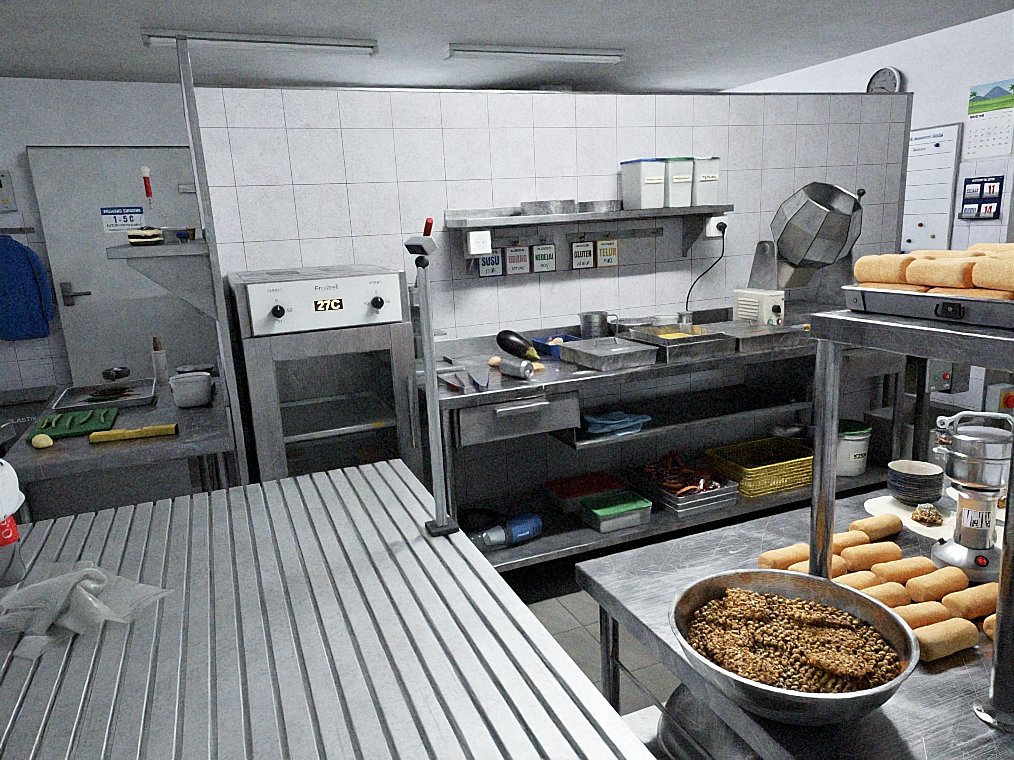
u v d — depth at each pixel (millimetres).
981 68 4692
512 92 3002
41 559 1524
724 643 960
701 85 6478
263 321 2187
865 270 1029
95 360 5313
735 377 3724
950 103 4897
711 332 2928
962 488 1228
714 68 5710
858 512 1521
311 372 2860
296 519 1651
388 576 1363
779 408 3031
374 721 974
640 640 1167
